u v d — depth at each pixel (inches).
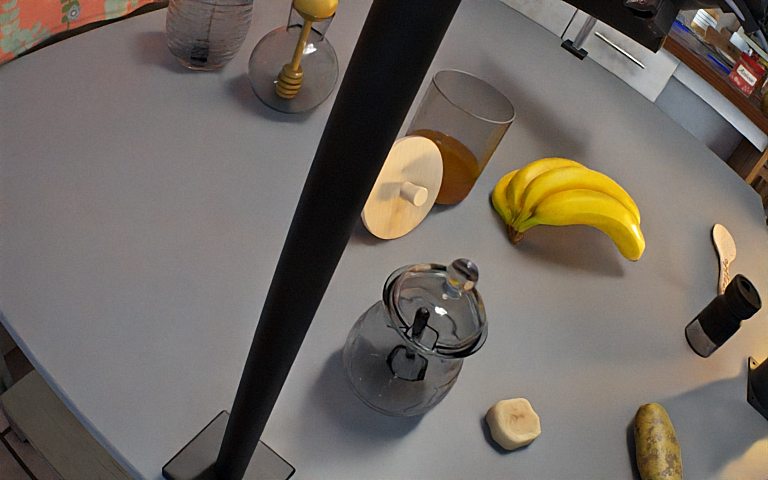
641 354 20.94
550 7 57.06
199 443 12.13
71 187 16.31
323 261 6.38
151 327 14.25
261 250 17.62
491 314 19.41
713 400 20.67
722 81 49.50
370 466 13.85
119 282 14.77
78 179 16.65
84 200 16.19
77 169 16.91
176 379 13.52
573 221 21.09
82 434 30.14
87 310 13.74
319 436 13.95
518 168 27.26
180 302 15.16
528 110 32.80
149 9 29.56
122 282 14.81
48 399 30.57
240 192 19.06
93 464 29.14
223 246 17.15
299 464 13.20
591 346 20.16
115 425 11.97
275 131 22.16
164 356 13.82
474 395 16.68
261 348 7.77
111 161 17.76
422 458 14.54
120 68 21.51
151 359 13.61
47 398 30.58
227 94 22.80
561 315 20.75
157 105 20.68
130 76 21.37
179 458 11.67
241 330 15.32
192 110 21.23
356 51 4.79
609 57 56.38
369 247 19.51
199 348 14.41
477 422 16.01
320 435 13.98
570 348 19.67
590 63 46.21
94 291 14.23
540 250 23.14
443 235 21.44
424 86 29.73
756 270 31.73
